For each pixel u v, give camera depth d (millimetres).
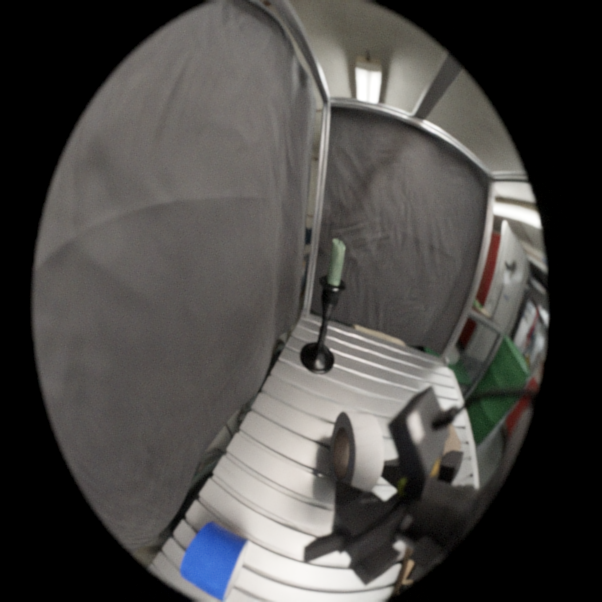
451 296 330
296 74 149
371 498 71
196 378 158
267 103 120
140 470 59
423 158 229
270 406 276
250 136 124
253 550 78
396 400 284
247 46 52
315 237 424
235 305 191
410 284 387
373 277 427
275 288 341
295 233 347
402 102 475
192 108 64
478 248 220
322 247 464
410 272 373
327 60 375
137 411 77
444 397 262
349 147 316
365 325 496
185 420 143
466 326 1573
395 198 316
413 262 359
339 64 385
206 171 107
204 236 130
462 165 162
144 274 83
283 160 219
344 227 415
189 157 87
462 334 1658
